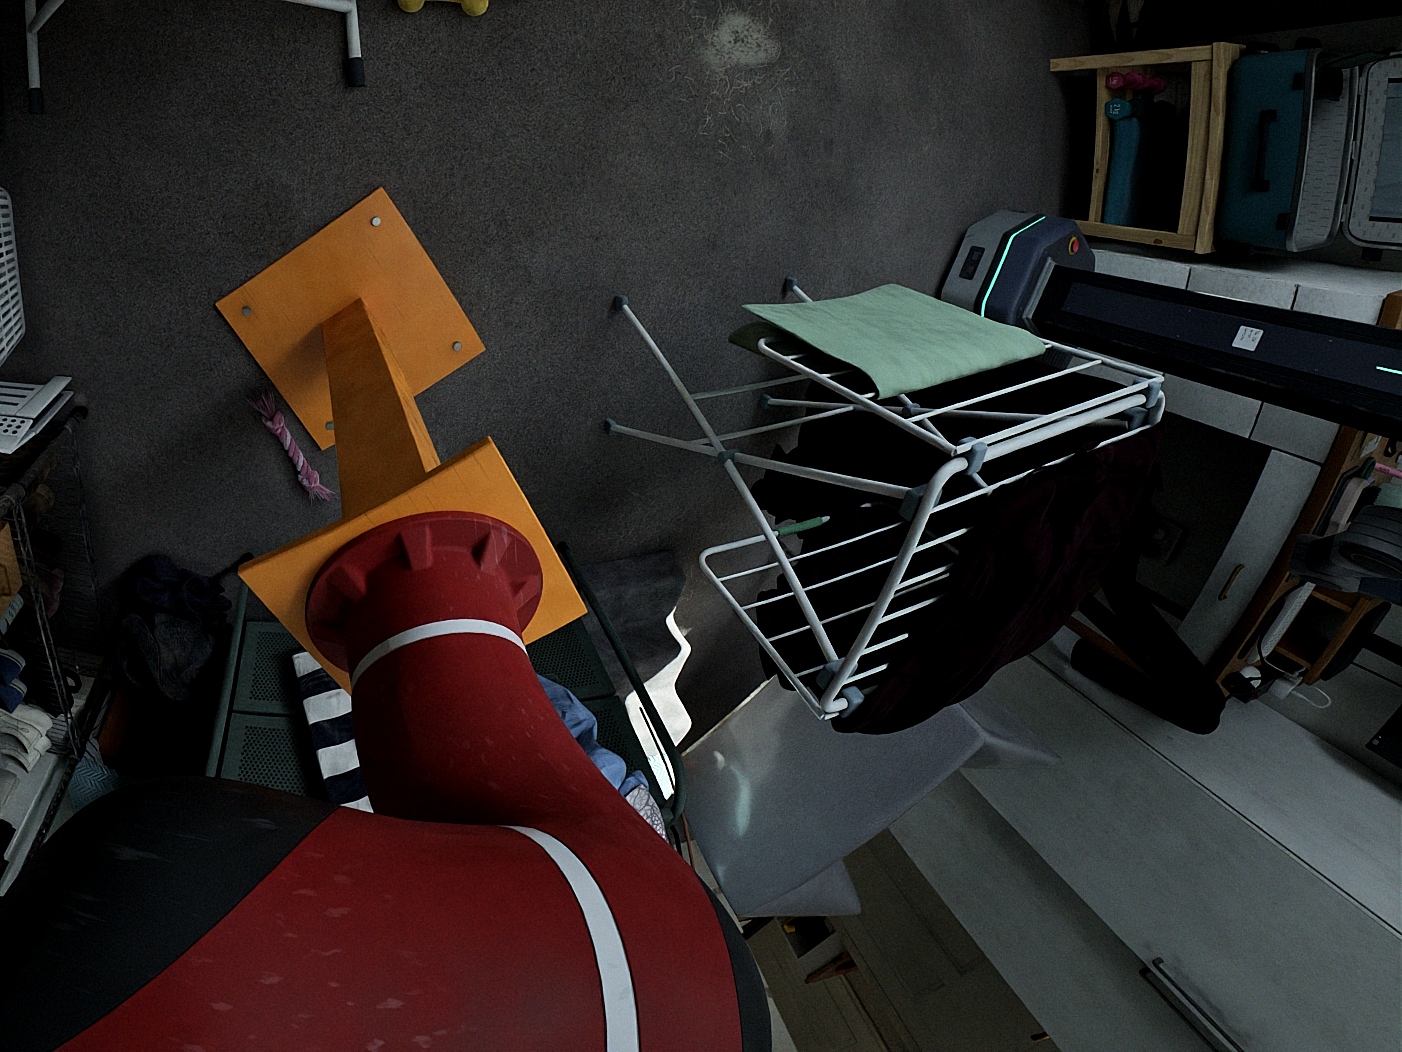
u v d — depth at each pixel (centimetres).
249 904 8.1
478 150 99.3
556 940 5.6
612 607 89.2
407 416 58.1
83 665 135.2
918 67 62.0
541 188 96.7
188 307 118.0
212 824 11.0
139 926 7.6
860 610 32.2
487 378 103.6
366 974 5.9
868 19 66.4
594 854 8.4
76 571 135.7
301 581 39.6
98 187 119.6
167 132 114.5
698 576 91.6
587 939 5.4
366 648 31.0
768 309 56.1
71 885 9.1
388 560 36.4
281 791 13.5
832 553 43.6
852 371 37.9
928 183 63.9
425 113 101.1
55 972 6.4
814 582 42.6
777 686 58.6
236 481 120.4
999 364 23.7
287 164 109.2
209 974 6.2
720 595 89.6
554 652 78.8
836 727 22.2
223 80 110.3
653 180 89.7
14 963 6.7
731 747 58.6
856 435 56.1
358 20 102.1
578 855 8.4
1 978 6.3
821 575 43.2
